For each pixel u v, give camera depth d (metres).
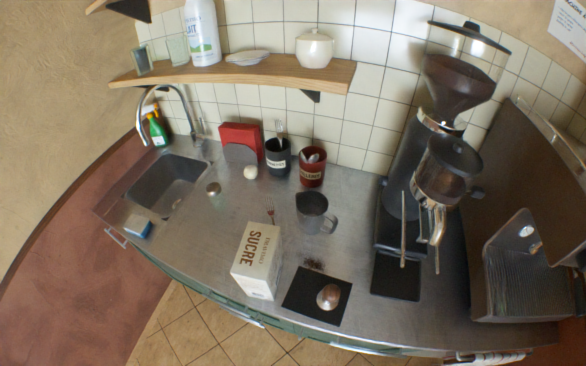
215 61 0.529
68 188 0.529
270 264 0.378
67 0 0.278
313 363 0.986
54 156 0.454
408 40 0.436
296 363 0.987
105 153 0.676
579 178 0.170
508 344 0.309
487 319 0.325
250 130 0.717
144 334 0.977
